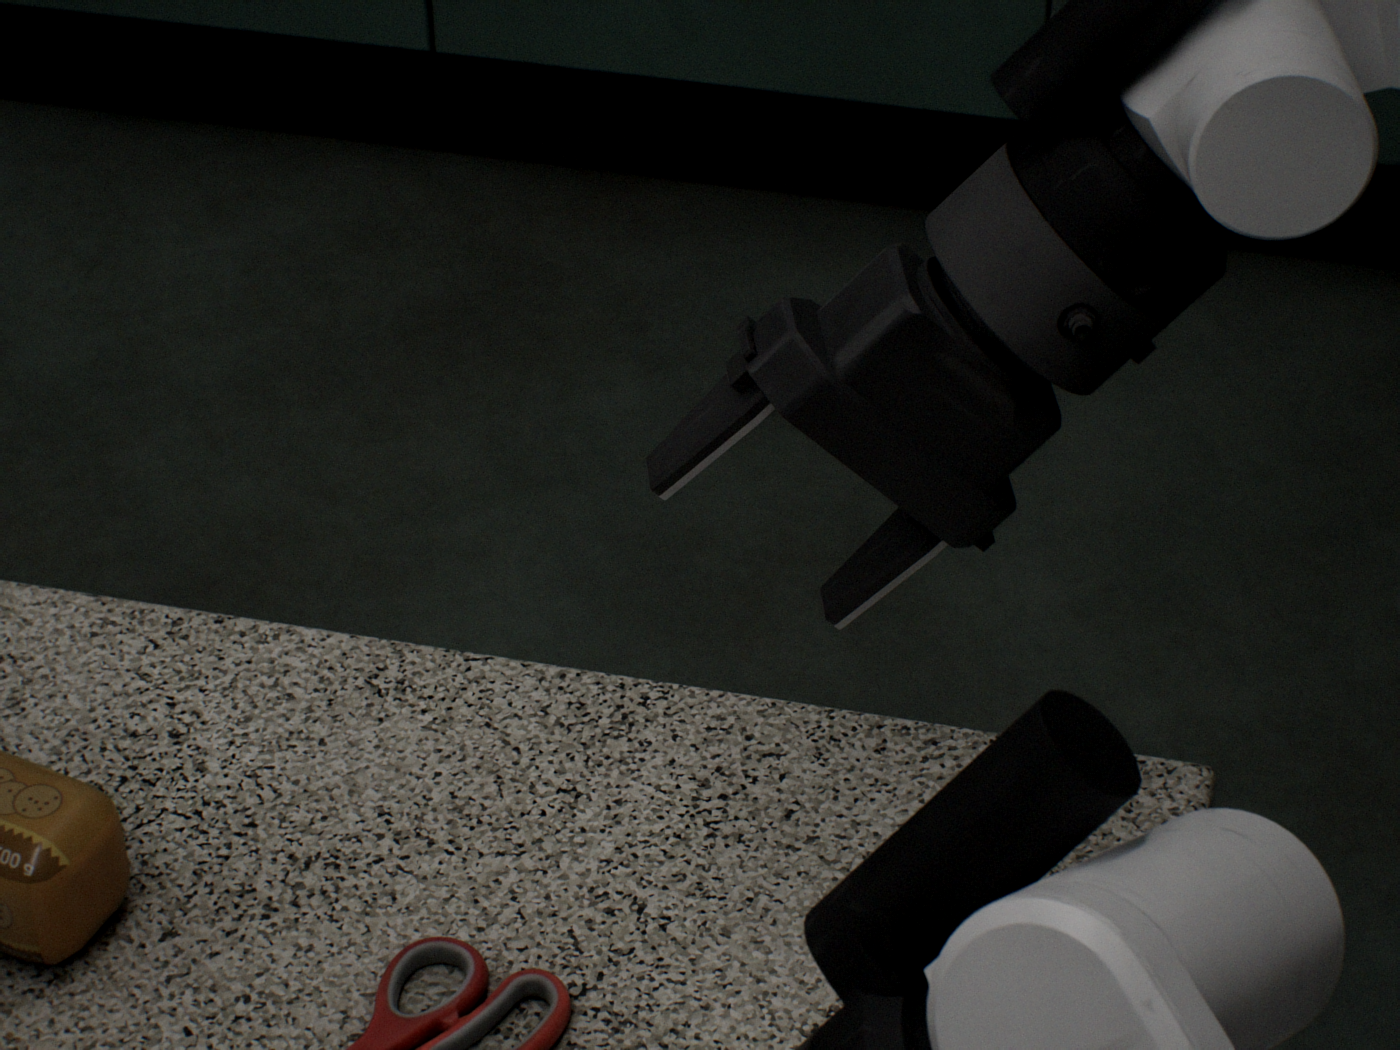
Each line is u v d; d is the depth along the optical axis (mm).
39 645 1627
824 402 1378
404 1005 1459
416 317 3048
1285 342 2984
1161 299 1351
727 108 3124
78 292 3091
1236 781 2606
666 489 1413
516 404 2956
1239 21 1320
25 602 1649
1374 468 2861
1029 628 2735
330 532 2844
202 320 3055
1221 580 2768
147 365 3012
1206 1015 917
